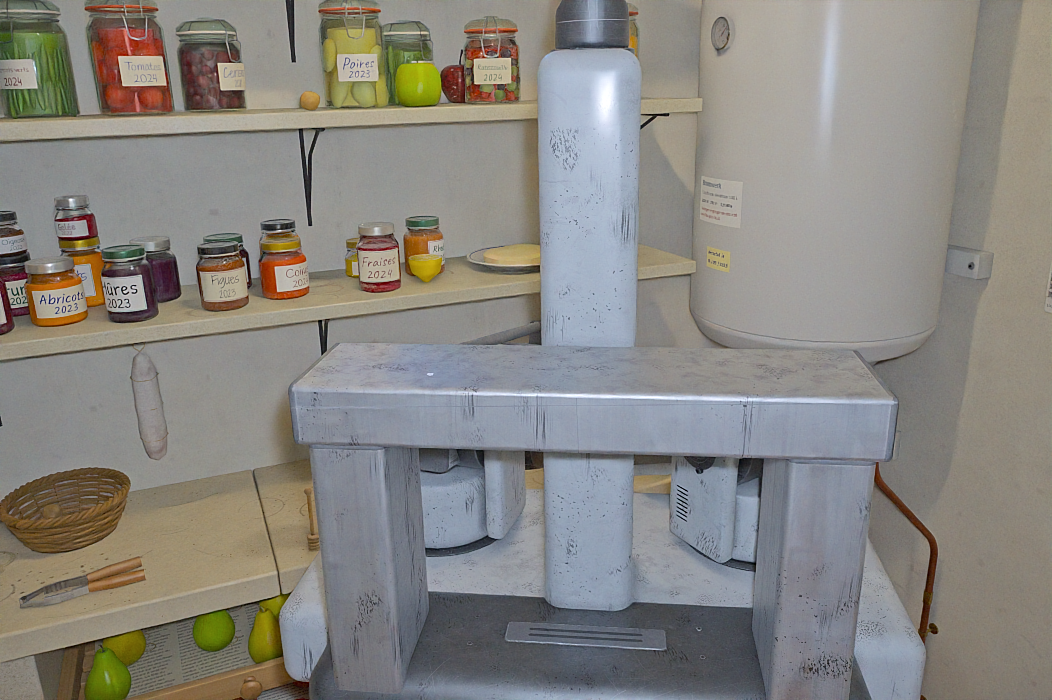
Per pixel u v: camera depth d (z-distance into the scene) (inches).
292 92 58.44
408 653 27.27
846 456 22.35
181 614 48.99
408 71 51.97
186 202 57.67
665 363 24.82
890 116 54.73
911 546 75.98
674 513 34.21
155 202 56.90
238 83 51.65
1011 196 62.19
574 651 27.76
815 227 57.43
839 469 22.66
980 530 68.83
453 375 24.22
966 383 68.11
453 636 28.65
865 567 32.79
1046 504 63.03
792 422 22.25
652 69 68.88
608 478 28.29
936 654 75.02
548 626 28.98
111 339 48.17
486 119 53.41
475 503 34.56
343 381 23.95
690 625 28.94
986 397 66.56
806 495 23.00
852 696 25.56
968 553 70.26
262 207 59.73
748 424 22.41
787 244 58.52
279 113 48.46
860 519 23.03
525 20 63.57
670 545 34.65
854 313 58.74
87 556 52.79
